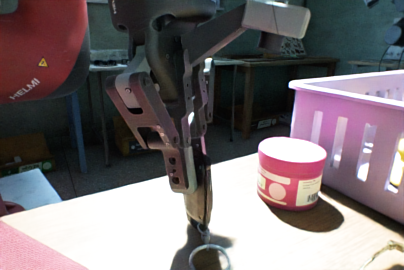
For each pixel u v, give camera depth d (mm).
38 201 629
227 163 366
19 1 444
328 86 359
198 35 184
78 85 505
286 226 245
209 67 252
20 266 194
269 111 3713
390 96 442
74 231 237
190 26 211
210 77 251
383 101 237
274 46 173
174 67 189
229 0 2973
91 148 2520
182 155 206
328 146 297
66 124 2515
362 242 226
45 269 191
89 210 266
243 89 3404
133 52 173
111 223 247
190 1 169
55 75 449
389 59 2620
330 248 220
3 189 677
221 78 3201
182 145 200
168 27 182
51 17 439
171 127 181
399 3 1687
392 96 445
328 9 3226
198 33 183
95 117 2625
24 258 201
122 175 2033
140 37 172
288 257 210
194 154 222
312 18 3426
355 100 256
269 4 157
